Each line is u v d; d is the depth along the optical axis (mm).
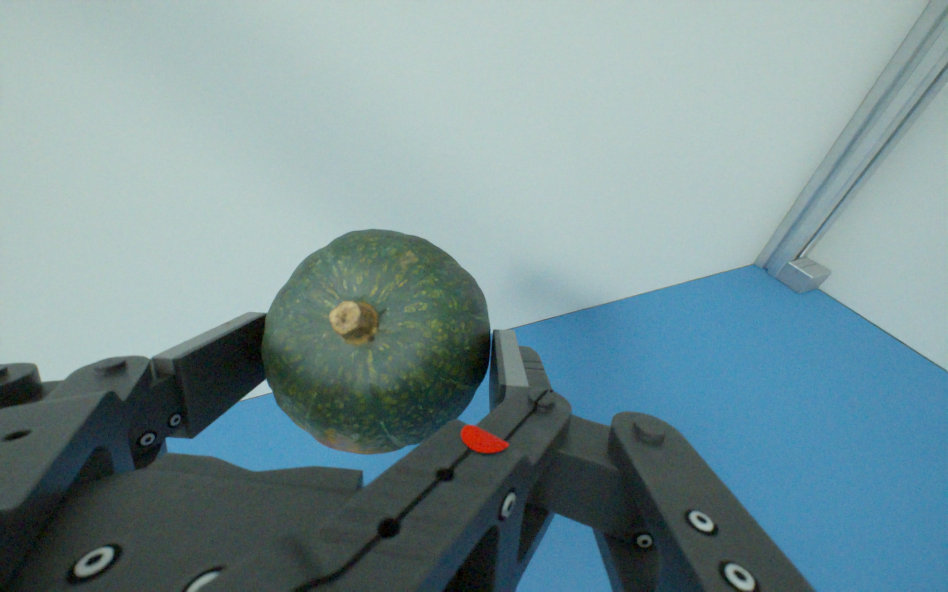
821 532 315
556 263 454
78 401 51
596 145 350
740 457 366
